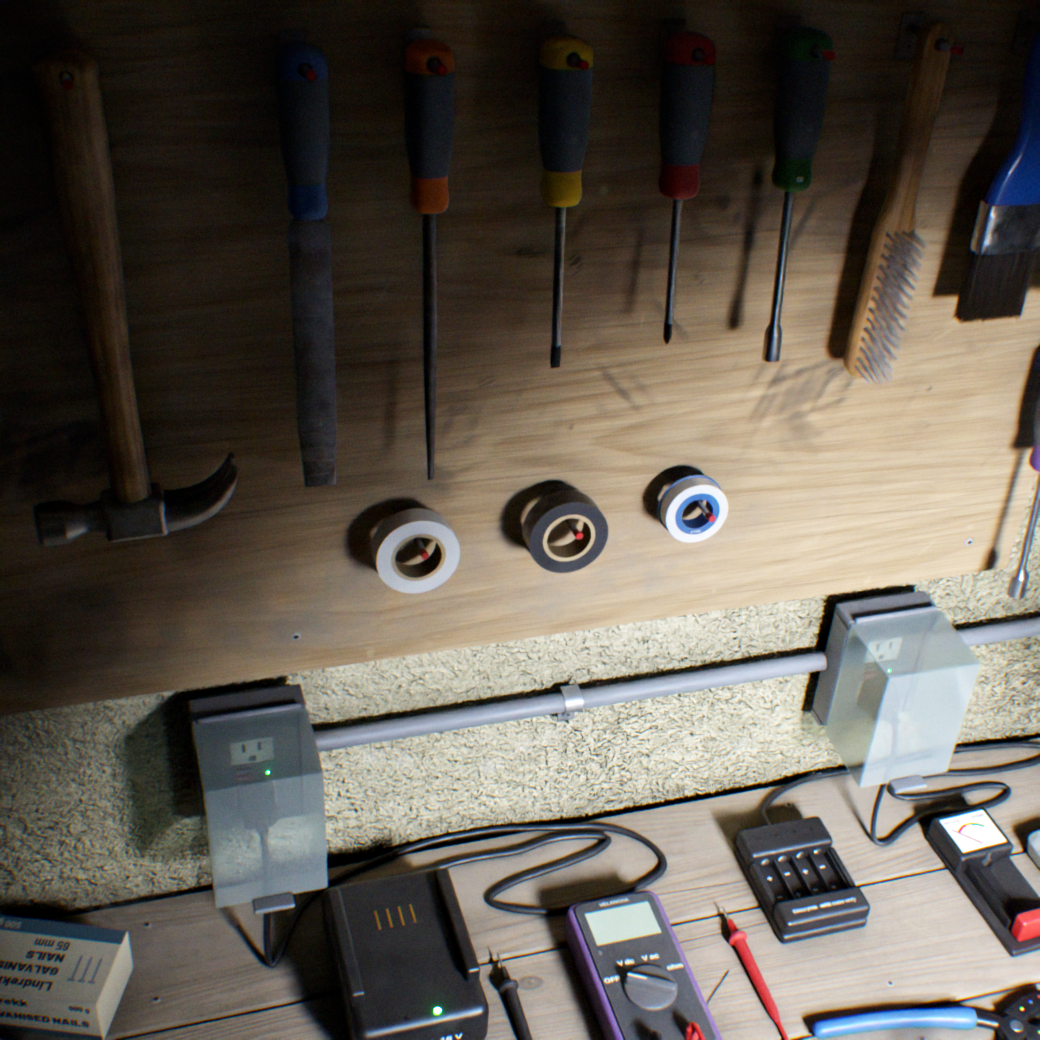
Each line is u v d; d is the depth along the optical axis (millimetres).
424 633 1220
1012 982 1348
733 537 1258
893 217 1060
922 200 1109
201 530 1096
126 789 1281
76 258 899
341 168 961
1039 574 1467
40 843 1292
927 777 1542
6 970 1223
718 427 1182
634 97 991
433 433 1037
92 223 886
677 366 1134
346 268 1004
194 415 1037
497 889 1382
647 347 1115
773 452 1214
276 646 1182
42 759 1234
